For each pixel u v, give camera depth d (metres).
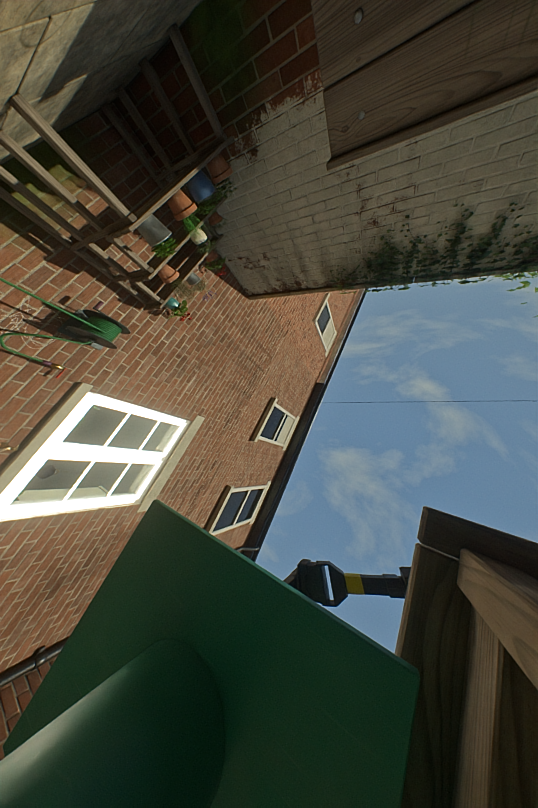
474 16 0.550
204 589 0.311
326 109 0.765
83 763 0.170
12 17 0.456
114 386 1.791
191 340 2.312
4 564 1.478
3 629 1.556
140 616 0.325
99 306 1.433
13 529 1.474
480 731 0.186
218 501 3.454
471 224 1.464
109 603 0.353
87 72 0.856
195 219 1.645
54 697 0.313
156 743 0.194
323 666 0.231
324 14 0.604
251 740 0.224
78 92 0.956
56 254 1.341
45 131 0.747
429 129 0.728
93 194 1.416
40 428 1.453
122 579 0.365
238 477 3.790
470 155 1.175
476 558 0.238
